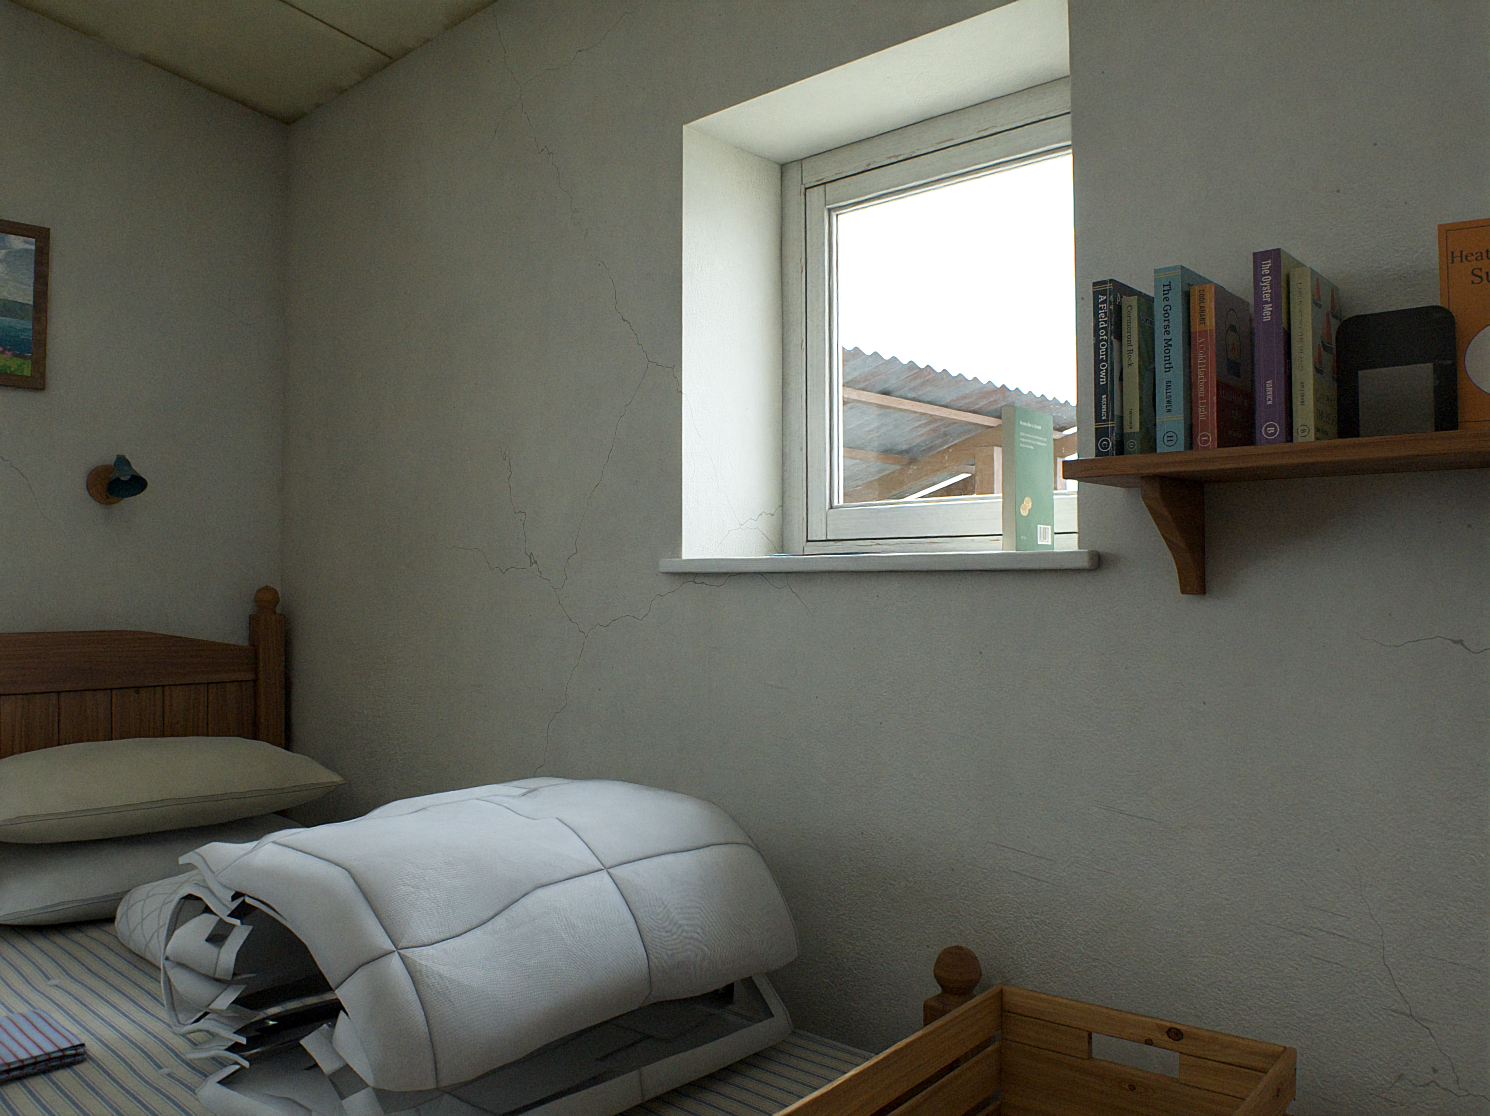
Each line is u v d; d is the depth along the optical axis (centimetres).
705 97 186.7
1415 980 115.2
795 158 205.4
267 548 283.7
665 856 138.7
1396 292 117.4
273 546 284.9
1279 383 112.2
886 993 160.4
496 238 225.5
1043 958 144.2
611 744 200.4
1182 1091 116.6
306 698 276.6
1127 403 124.9
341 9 234.4
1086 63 141.4
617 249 200.9
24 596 242.5
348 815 262.4
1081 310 141.8
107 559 255.4
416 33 241.2
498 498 223.7
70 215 249.7
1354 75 120.1
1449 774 113.6
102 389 254.9
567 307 210.1
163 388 265.1
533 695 215.5
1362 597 119.6
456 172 235.5
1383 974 117.3
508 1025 113.6
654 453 193.8
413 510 244.5
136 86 260.1
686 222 190.5
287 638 283.7
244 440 279.6
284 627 277.9
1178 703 133.0
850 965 164.8
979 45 160.8
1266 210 126.6
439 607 237.3
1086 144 141.4
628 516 198.0
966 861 152.0
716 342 195.6
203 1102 129.8
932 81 172.9
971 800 151.7
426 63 244.4
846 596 166.1
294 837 127.9
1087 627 140.9
